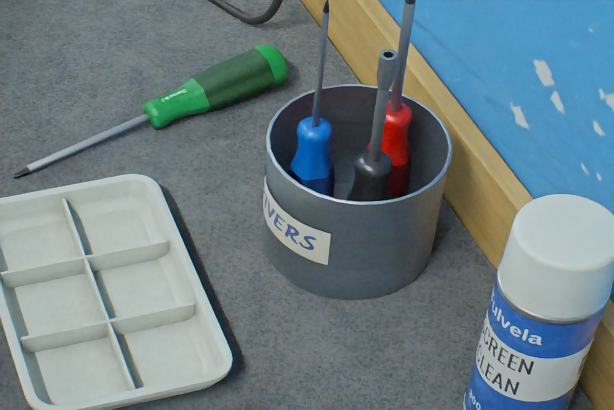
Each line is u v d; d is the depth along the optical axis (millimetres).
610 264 715
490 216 924
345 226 847
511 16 886
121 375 838
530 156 911
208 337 853
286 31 1084
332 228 850
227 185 963
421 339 878
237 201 953
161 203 917
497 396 794
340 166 957
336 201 831
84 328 844
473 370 814
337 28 1075
